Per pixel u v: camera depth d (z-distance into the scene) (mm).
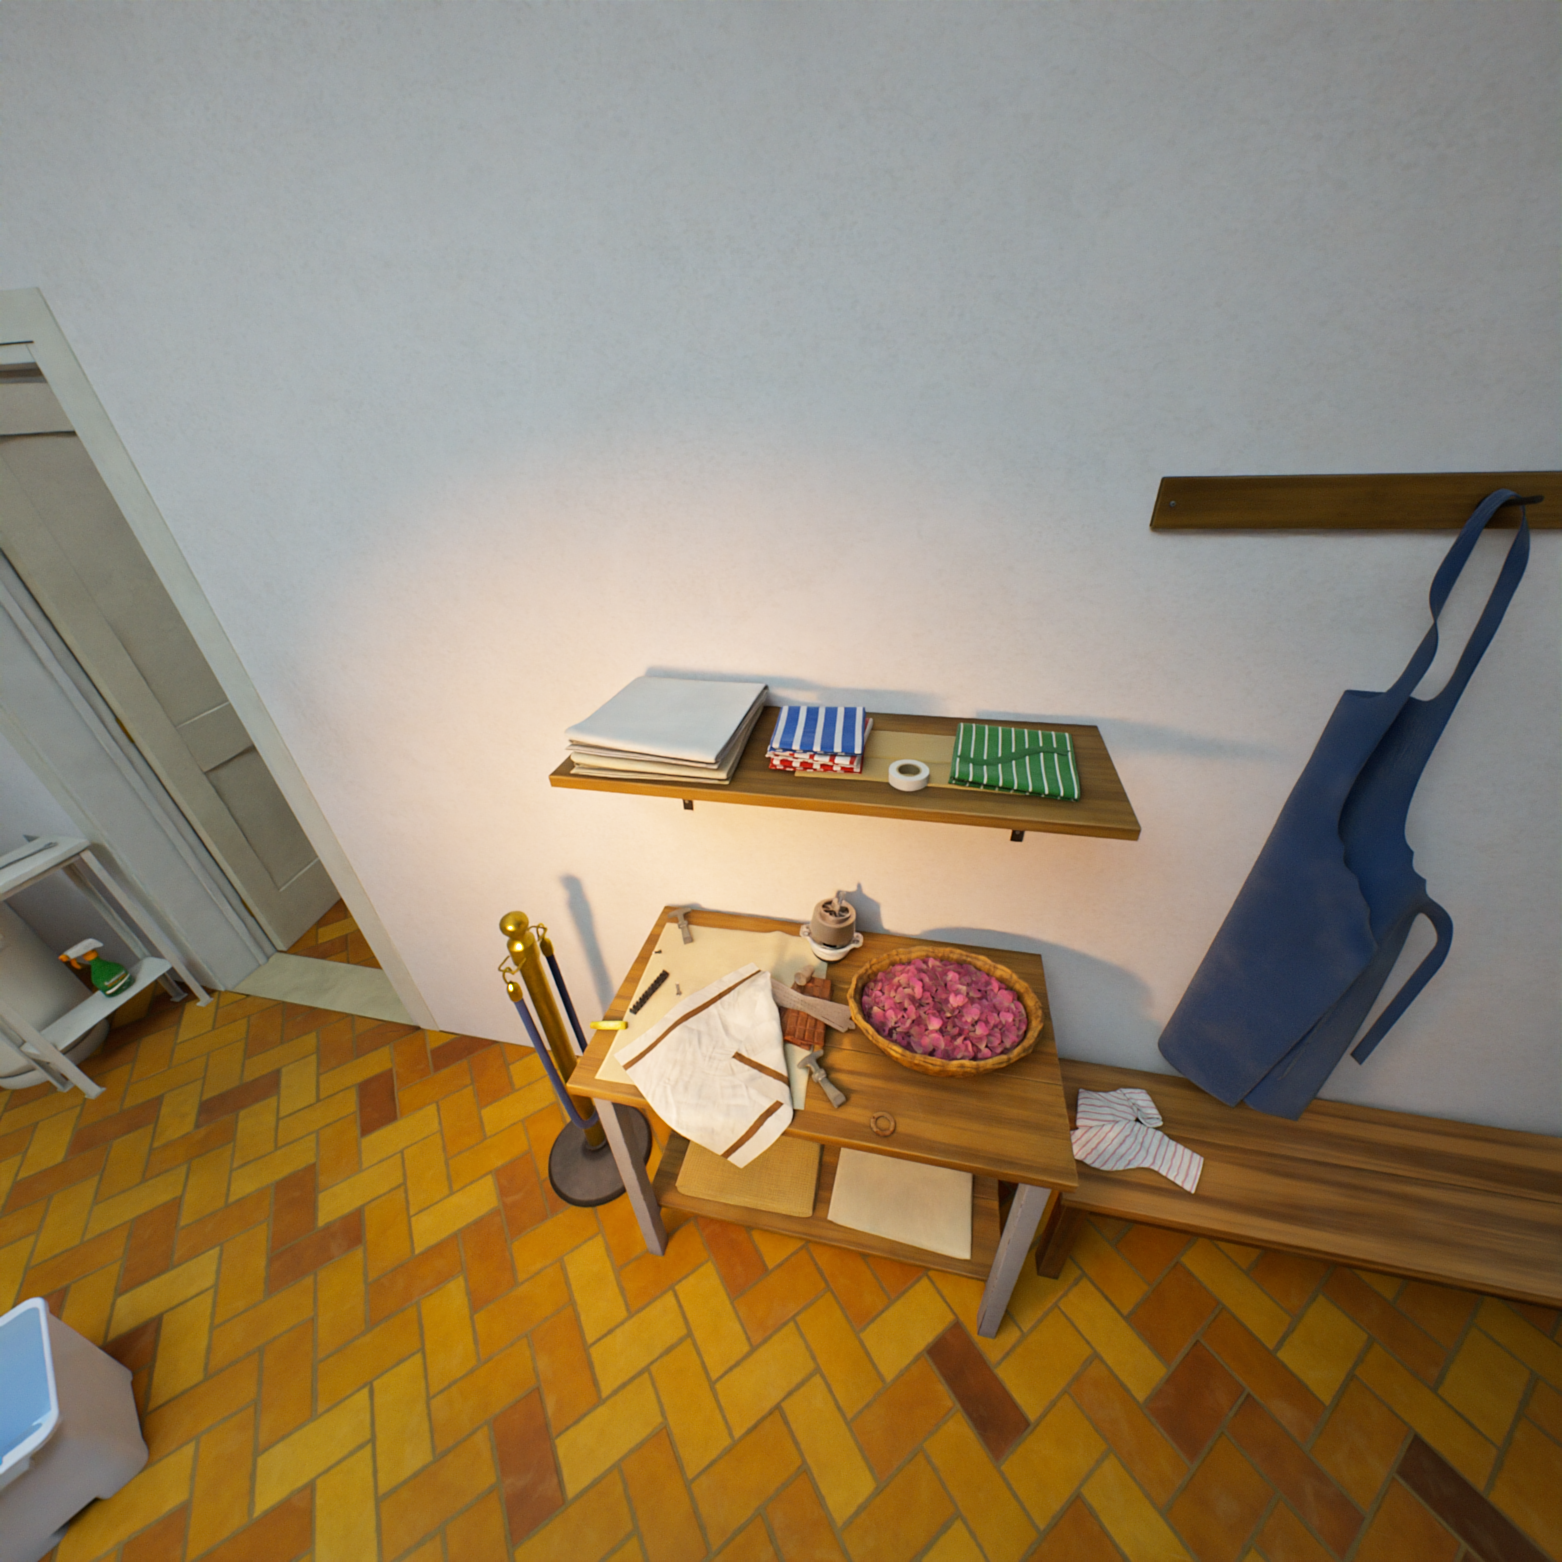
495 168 881
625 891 1636
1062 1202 1315
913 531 1019
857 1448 1318
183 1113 2009
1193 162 737
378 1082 2075
